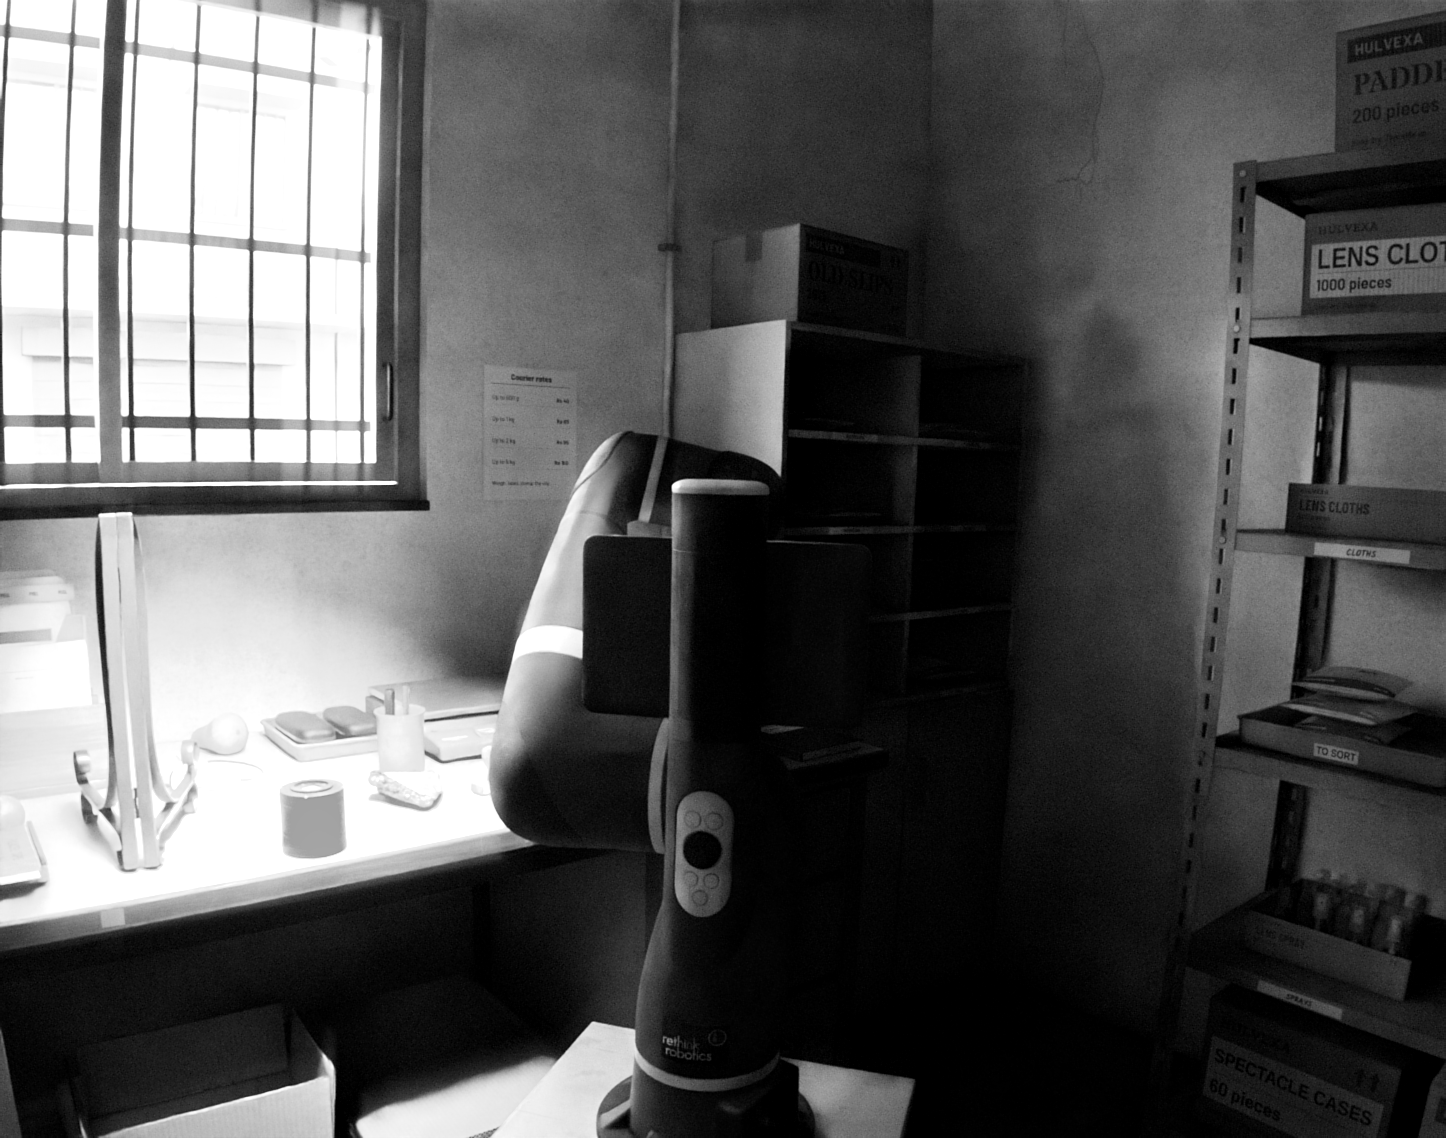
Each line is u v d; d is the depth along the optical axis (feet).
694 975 2.994
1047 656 8.433
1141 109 7.319
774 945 3.067
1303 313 5.447
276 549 5.998
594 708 3.183
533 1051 5.794
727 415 7.084
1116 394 7.748
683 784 2.980
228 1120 4.154
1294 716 6.359
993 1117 6.942
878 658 7.915
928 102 8.783
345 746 5.530
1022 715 8.668
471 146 6.355
